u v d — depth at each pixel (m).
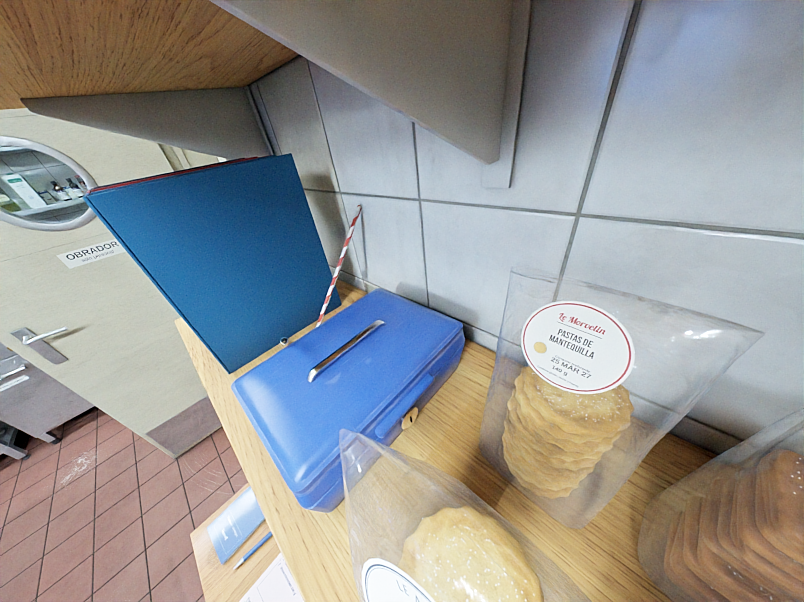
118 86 0.283
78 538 1.331
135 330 1.251
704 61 0.119
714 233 0.144
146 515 1.372
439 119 0.136
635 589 0.151
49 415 1.738
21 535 1.380
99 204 0.214
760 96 0.114
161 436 1.500
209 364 0.363
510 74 0.165
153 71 0.255
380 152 0.279
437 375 0.247
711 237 0.145
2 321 0.975
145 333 1.282
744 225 0.135
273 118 0.392
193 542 0.630
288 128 0.377
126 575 1.183
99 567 1.221
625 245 0.174
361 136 0.287
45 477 1.632
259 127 0.421
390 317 0.275
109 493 1.493
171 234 0.252
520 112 0.177
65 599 1.146
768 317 0.146
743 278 0.145
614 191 0.163
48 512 1.456
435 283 0.328
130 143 1.034
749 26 0.108
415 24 0.108
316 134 0.340
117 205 0.221
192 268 0.273
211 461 1.563
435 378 0.246
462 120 0.150
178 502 1.402
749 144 0.122
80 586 1.175
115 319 1.188
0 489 1.608
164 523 1.330
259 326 0.347
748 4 0.106
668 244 0.159
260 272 0.324
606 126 0.152
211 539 0.623
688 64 0.122
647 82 0.133
